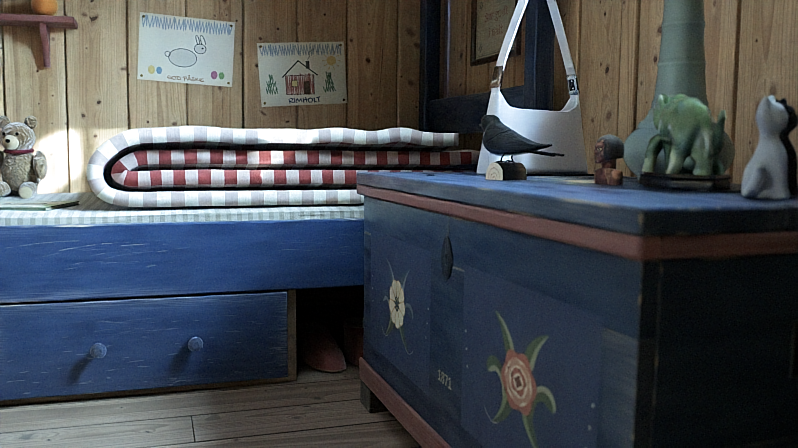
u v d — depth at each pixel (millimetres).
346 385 1677
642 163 1089
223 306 1609
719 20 1332
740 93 1294
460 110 2269
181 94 2325
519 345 881
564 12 1838
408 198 1215
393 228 1340
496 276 938
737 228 670
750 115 1268
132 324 1550
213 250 1587
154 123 2305
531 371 854
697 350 687
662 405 681
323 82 2462
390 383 1379
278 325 1653
